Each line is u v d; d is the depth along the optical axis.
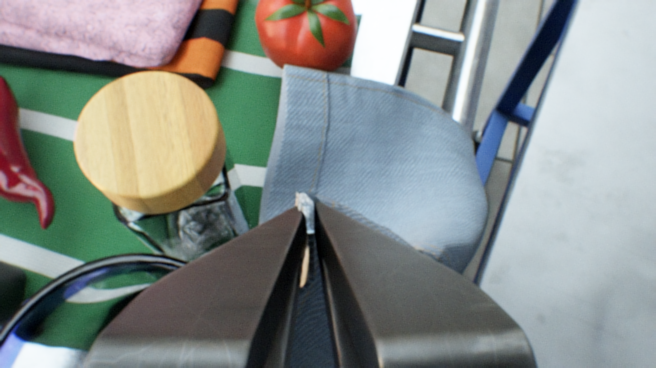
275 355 0.113
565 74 0.542
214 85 0.334
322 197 0.150
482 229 0.298
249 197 0.308
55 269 0.293
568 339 0.453
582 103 0.531
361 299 0.084
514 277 0.471
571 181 0.502
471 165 0.349
